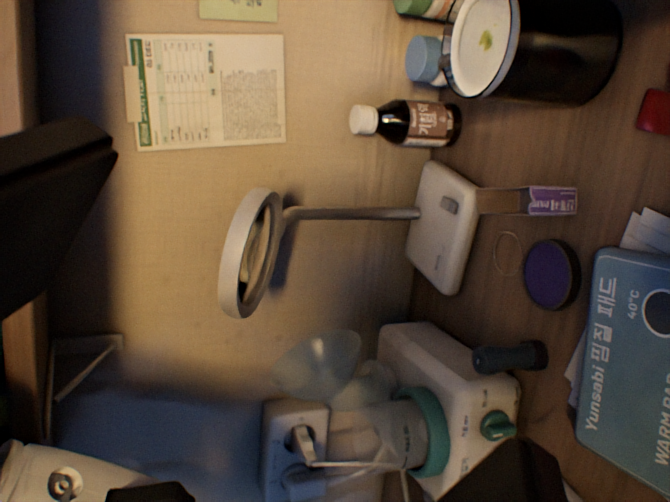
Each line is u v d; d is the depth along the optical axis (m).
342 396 0.760
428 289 0.703
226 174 0.620
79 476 0.380
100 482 0.385
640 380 0.410
